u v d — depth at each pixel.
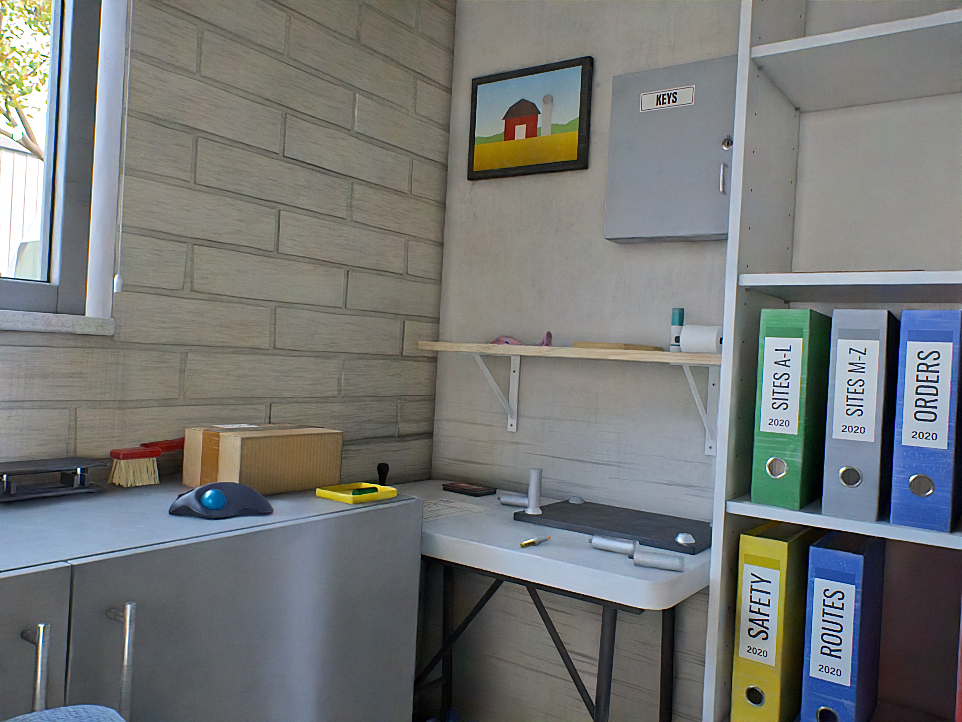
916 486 1.220
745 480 1.381
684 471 1.700
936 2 1.434
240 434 1.300
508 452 1.963
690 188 1.632
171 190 1.451
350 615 1.220
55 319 1.277
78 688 0.877
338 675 1.205
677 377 1.716
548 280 1.911
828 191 1.530
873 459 1.195
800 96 1.467
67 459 1.250
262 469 1.300
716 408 1.657
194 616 0.994
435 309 2.087
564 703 1.852
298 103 1.682
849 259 1.505
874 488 1.193
